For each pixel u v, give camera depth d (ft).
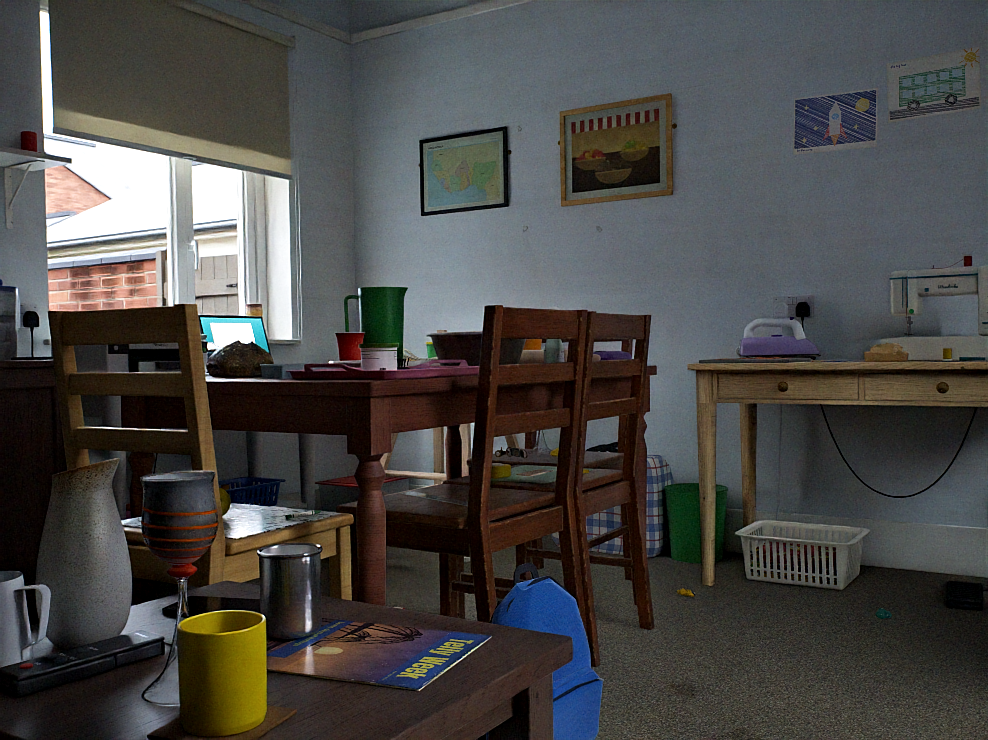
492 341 6.575
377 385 6.107
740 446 12.336
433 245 14.822
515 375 6.898
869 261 11.428
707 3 12.386
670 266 12.767
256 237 14.547
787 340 11.414
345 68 15.481
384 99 15.243
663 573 11.287
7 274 10.712
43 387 9.553
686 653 8.326
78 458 6.452
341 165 15.400
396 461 15.342
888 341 10.096
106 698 3.300
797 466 11.957
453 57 14.515
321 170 15.007
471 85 14.358
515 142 13.982
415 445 15.129
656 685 7.550
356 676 3.452
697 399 10.651
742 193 12.219
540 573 11.392
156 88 12.327
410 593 10.553
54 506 3.842
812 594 10.223
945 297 11.000
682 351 12.715
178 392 5.865
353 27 15.535
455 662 3.594
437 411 6.881
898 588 10.413
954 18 10.861
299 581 3.885
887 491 11.401
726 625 9.141
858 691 7.345
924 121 11.060
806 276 11.826
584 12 13.324
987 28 10.688
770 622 9.216
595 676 6.130
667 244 12.780
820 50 11.653
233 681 2.921
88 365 10.454
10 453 9.261
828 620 9.250
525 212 13.929
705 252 12.504
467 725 3.498
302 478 12.826
